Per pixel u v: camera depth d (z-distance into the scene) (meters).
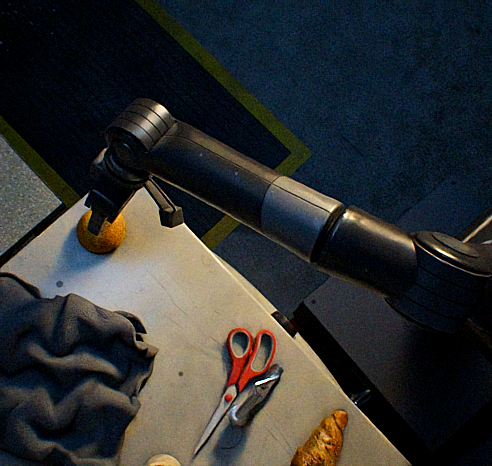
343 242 0.963
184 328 1.326
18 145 2.386
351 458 1.296
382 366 2.007
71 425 1.268
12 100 2.416
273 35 2.501
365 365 2.005
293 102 2.459
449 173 2.436
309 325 2.190
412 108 2.474
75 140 2.400
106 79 2.440
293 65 2.484
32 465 1.271
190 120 2.430
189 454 1.285
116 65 2.451
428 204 2.099
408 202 2.411
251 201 0.996
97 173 1.175
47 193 1.443
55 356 1.262
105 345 1.274
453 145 2.455
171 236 1.356
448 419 1.988
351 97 2.471
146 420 1.293
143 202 1.366
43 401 1.230
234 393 1.299
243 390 1.310
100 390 1.238
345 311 2.031
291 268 2.353
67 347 1.257
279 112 2.450
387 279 0.972
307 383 1.317
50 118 2.407
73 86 2.434
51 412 1.234
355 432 1.305
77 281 1.333
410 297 0.971
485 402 2.001
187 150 1.021
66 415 1.237
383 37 2.518
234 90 2.453
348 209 0.979
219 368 1.315
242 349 1.323
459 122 2.471
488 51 2.525
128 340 1.256
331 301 2.034
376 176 2.423
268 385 1.284
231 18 2.506
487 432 2.283
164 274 1.343
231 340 1.314
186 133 1.036
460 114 2.477
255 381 1.314
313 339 2.314
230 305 1.337
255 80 2.468
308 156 2.425
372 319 2.030
